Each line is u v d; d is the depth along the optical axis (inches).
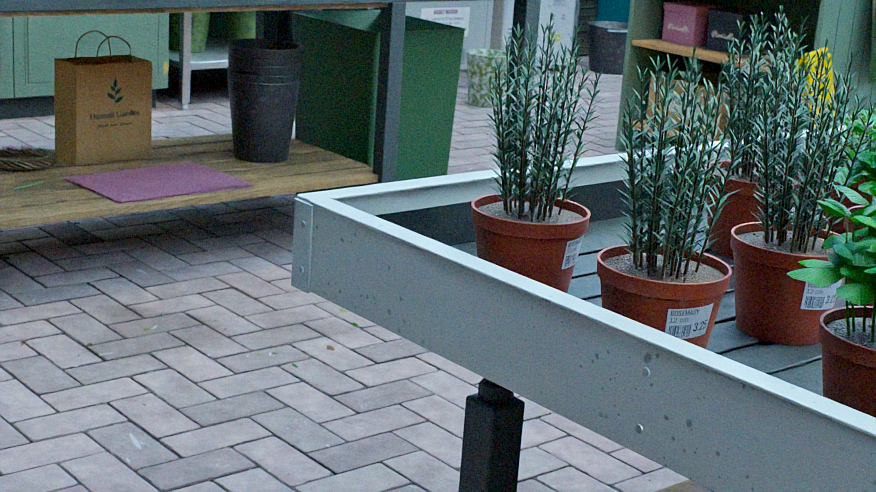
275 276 149.63
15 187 142.73
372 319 55.54
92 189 144.00
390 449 109.76
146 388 118.39
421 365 127.72
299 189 153.04
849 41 196.70
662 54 224.47
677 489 74.35
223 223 167.96
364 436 111.83
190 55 228.87
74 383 118.01
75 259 150.50
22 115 216.84
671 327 48.25
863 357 42.64
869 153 57.37
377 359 128.24
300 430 112.06
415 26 180.47
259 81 157.47
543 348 48.07
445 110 174.86
